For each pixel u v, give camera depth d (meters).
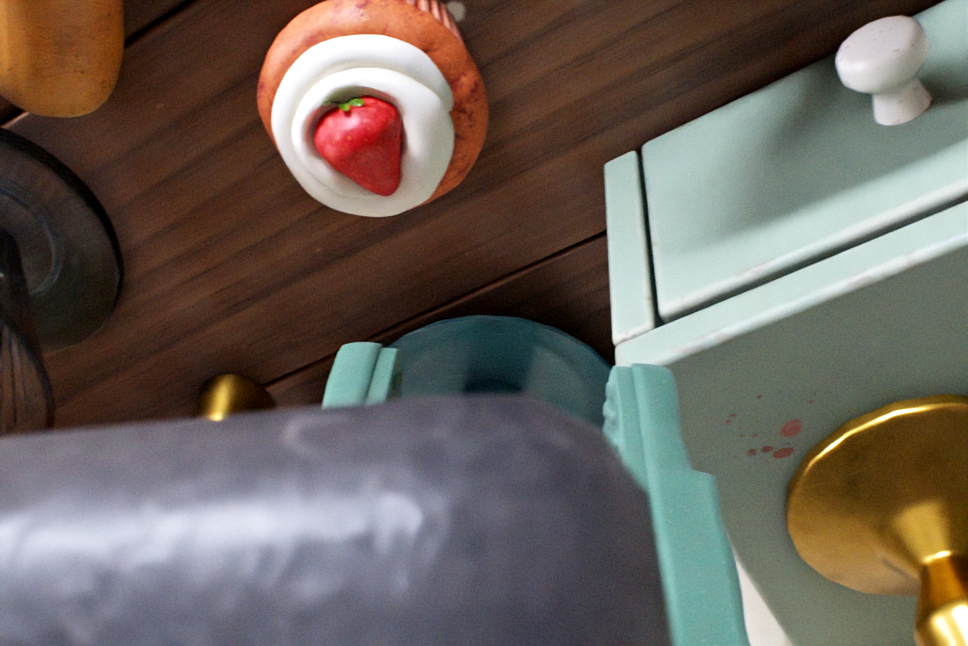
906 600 0.373
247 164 0.424
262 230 0.443
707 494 0.164
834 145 0.338
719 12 0.375
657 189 0.375
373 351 0.197
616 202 0.388
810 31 0.377
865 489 0.325
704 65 0.387
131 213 0.442
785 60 0.384
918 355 0.307
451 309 0.462
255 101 0.407
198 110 0.411
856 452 0.322
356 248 0.445
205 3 0.385
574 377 0.474
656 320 0.333
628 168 0.400
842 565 0.349
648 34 0.381
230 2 0.384
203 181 0.430
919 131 0.320
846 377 0.314
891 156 0.319
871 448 0.320
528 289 0.452
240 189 0.432
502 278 0.452
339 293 0.460
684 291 0.327
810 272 0.305
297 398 0.499
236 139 0.418
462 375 0.477
